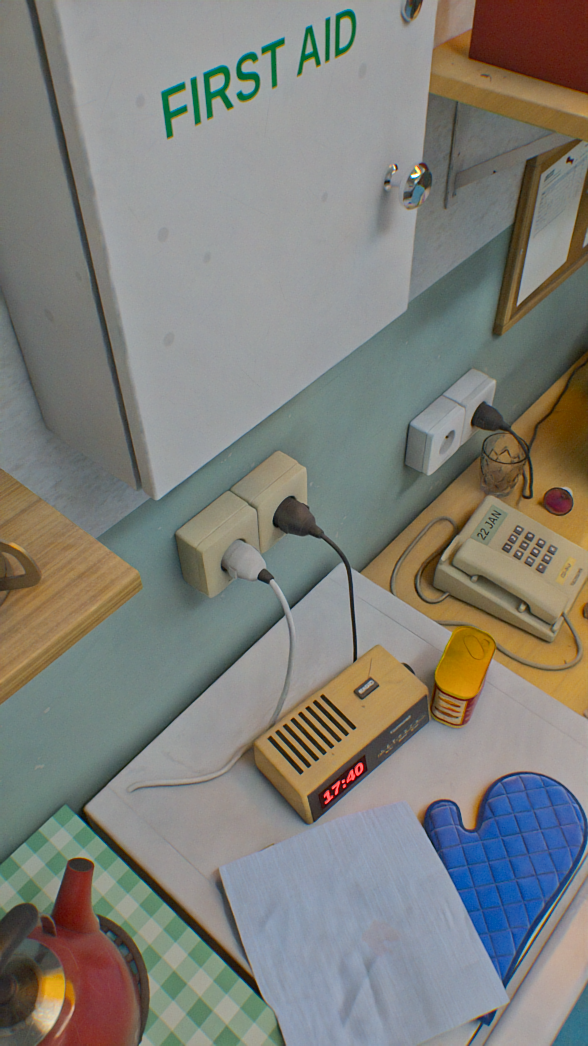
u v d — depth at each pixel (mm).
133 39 422
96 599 568
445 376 1257
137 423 569
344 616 1192
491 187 1078
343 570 1247
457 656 1052
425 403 1249
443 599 1310
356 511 1247
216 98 482
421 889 920
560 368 1676
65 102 418
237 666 1140
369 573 1358
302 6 499
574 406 1622
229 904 937
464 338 1243
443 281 1102
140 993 846
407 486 1355
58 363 595
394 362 1106
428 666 1136
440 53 824
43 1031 715
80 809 1039
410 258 739
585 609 1292
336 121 573
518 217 1167
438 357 1205
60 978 742
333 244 639
